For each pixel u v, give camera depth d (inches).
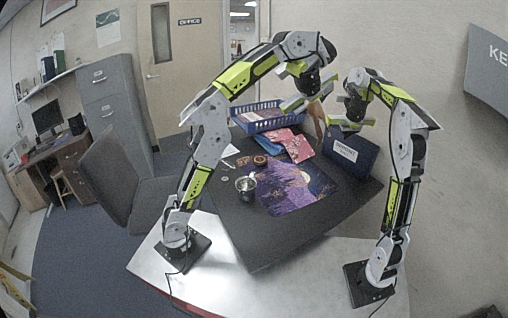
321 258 19.01
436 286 16.04
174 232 16.41
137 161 62.60
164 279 16.04
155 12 54.01
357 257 18.52
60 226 40.96
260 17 41.39
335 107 31.43
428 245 18.78
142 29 51.05
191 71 71.74
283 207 22.62
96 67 38.32
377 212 28.24
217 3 59.63
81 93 38.89
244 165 29.94
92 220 48.12
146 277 15.75
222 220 20.90
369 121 21.76
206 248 19.91
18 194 30.03
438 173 16.92
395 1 13.71
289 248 17.84
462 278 11.46
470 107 10.78
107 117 48.62
